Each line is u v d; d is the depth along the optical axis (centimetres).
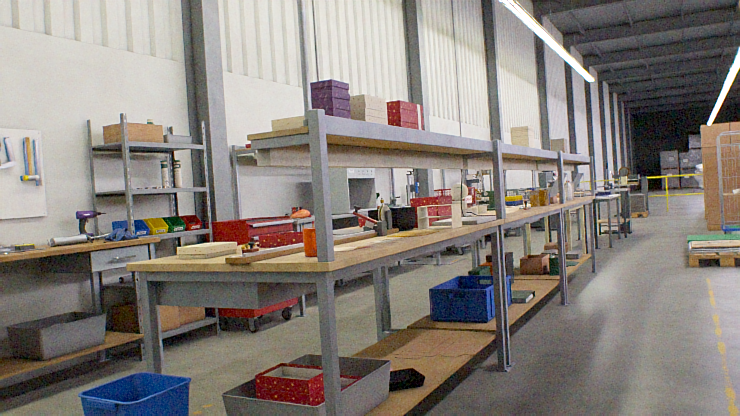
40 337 364.2
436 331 380.9
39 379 406.0
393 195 915.3
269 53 673.3
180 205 540.5
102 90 471.9
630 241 1032.6
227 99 602.6
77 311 443.4
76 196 447.5
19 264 405.5
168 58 540.1
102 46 473.4
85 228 453.1
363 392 241.3
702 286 579.2
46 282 422.6
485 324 390.7
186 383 207.8
